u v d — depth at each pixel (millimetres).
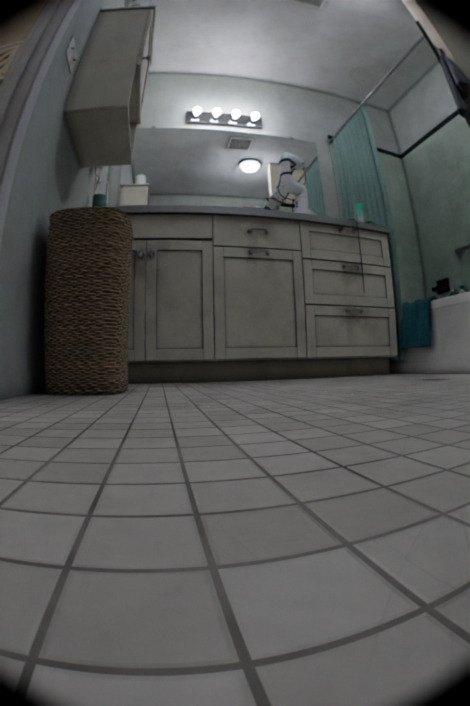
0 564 93
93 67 1037
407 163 2720
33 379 999
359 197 2304
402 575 92
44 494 176
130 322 1682
